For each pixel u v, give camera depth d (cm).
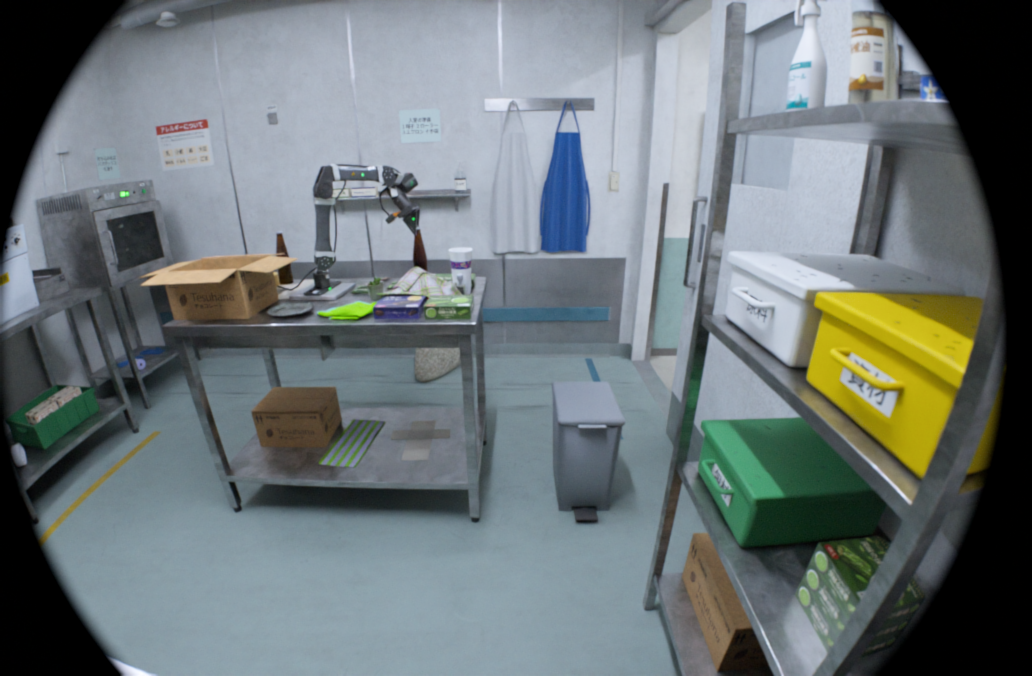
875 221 86.4
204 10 235.8
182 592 136.3
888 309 52.9
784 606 70.5
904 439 44.7
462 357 143.9
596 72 248.2
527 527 168.5
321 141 266.7
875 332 49.0
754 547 83.6
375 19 239.8
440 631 128.6
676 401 208.3
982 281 61.7
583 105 254.4
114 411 211.5
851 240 92.6
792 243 116.0
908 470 44.3
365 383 283.1
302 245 292.0
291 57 247.9
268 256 158.2
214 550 155.1
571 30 239.9
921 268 77.3
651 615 131.4
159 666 109.3
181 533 161.8
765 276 74.6
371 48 246.0
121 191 226.3
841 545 66.1
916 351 42.6
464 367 145.3
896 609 53.5
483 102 256.5
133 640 115.5
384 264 295.5
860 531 81.5
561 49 244.1
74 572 135.3
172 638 119.4
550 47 243.9
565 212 274.7
